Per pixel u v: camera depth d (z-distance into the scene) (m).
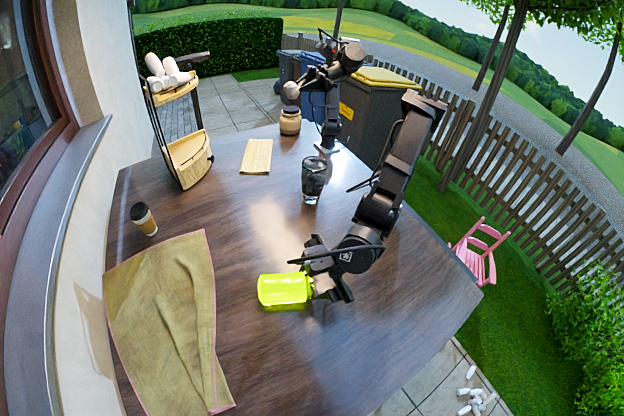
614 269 0.784
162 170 0.757
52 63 0.348
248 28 4.197
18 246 0.221
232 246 0.579
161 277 0.474
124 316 0.375
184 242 0.559
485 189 2.042
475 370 1.032
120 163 0.920
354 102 1.708
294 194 0.748
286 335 0.440
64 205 0.362
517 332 1.198
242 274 0.528
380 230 0.380
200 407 0.291
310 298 0.470
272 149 0.922
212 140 0.933
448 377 1.017
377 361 0.416
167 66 0.504
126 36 1.002
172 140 2.424
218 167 0.802
